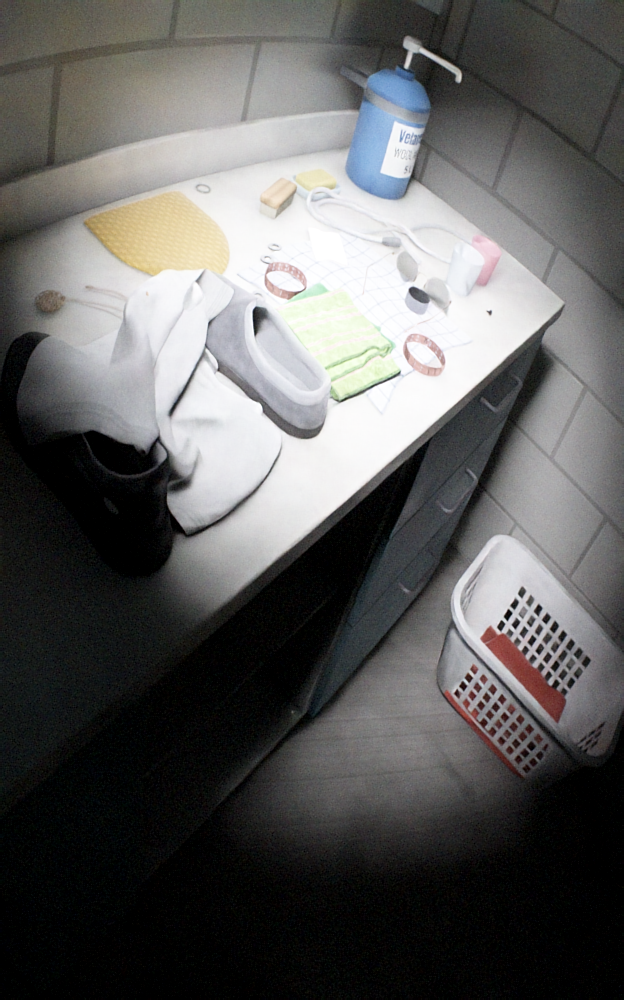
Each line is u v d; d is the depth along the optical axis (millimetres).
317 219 1154
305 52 1182
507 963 1309
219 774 1323
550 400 1697
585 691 1739
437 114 1622
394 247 1182
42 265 847
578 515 1748
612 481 1637
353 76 1277
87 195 947
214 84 1053
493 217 1628
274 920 1260
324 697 1460
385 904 1346
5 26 671
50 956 842
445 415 921
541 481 1802
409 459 1028
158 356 694
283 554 674
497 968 1297
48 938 783
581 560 1787
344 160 1395
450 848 1472
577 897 1453
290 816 1421
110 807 699
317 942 1253
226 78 1067
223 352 789
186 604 600
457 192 1674
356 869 1383
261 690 1477
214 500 665
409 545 1302
